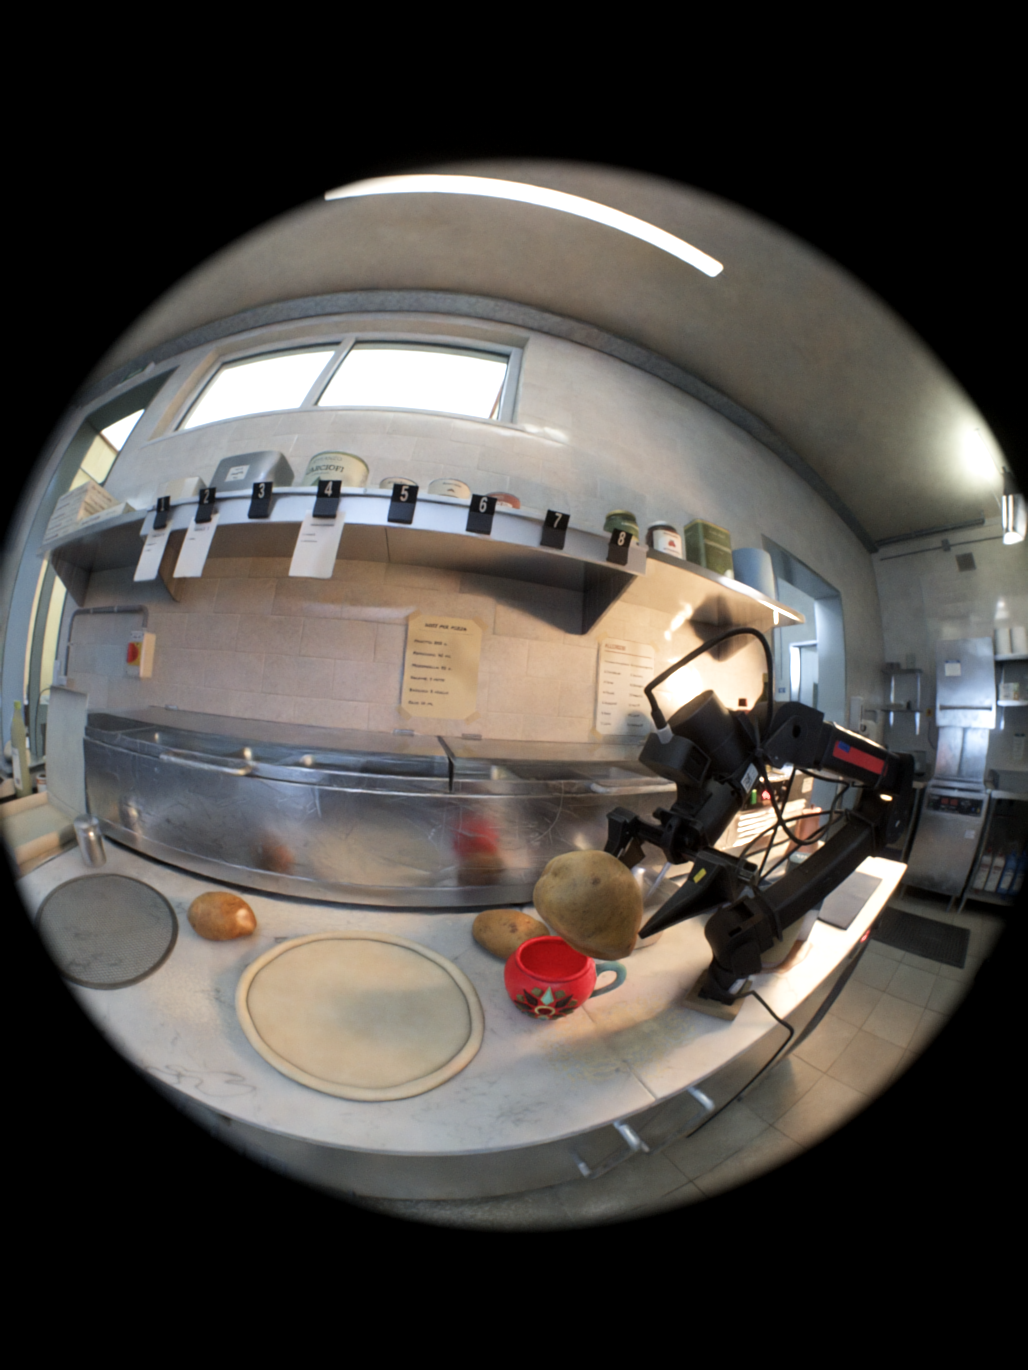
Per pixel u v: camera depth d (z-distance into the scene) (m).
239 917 0.310
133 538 0.420
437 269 0.605
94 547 0.347
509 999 0.337
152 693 0.627
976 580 0.789
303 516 0.495
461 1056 0.218
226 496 0.430
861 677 1.722
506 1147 0.102
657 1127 0.179
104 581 0.511
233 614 0.722
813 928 0.386
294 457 0.749
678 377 1.126
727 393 1.205
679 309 0.728
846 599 1.657
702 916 0.526
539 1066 0.219
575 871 0.216
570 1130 0.122
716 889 0.231
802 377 0.807
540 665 0.976
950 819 0.838
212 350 0.505
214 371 0.615
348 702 0.827
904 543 1.577
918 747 1.567
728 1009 0.255
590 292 0.751
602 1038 0.260
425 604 0.883
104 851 0.253
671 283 0.575
